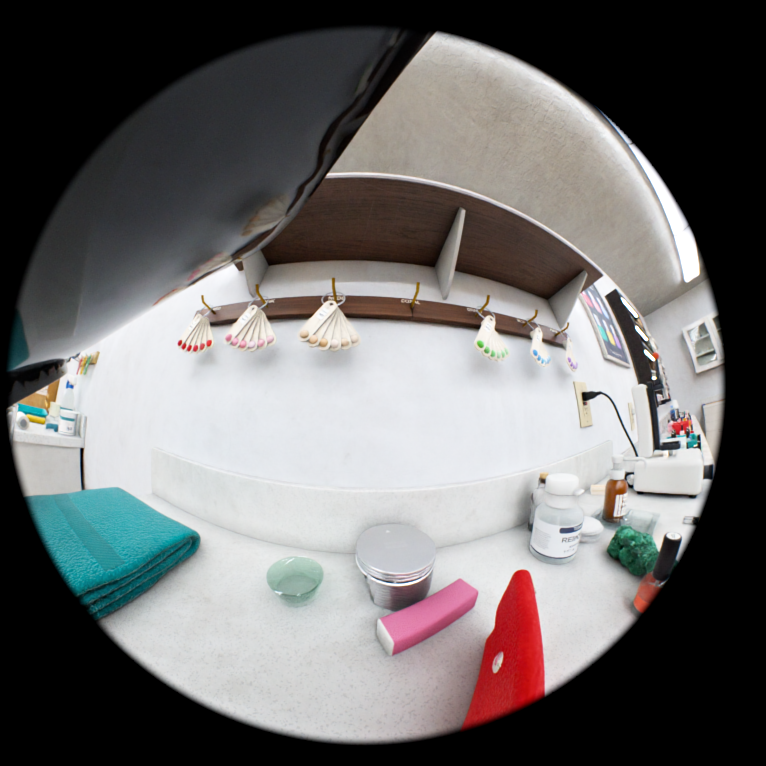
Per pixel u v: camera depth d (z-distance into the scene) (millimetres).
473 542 173
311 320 227
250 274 262
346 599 99
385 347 269
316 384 251
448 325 285
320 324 227
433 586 110
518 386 258
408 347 271
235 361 259
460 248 265
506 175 401
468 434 236
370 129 329
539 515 124
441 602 75
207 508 177
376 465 223
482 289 317
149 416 223
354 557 167
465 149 349
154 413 226
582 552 66
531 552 113
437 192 170
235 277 315
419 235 254
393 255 305
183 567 75
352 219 231
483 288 319
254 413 237
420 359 266
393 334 276
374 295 298
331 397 247
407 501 195
